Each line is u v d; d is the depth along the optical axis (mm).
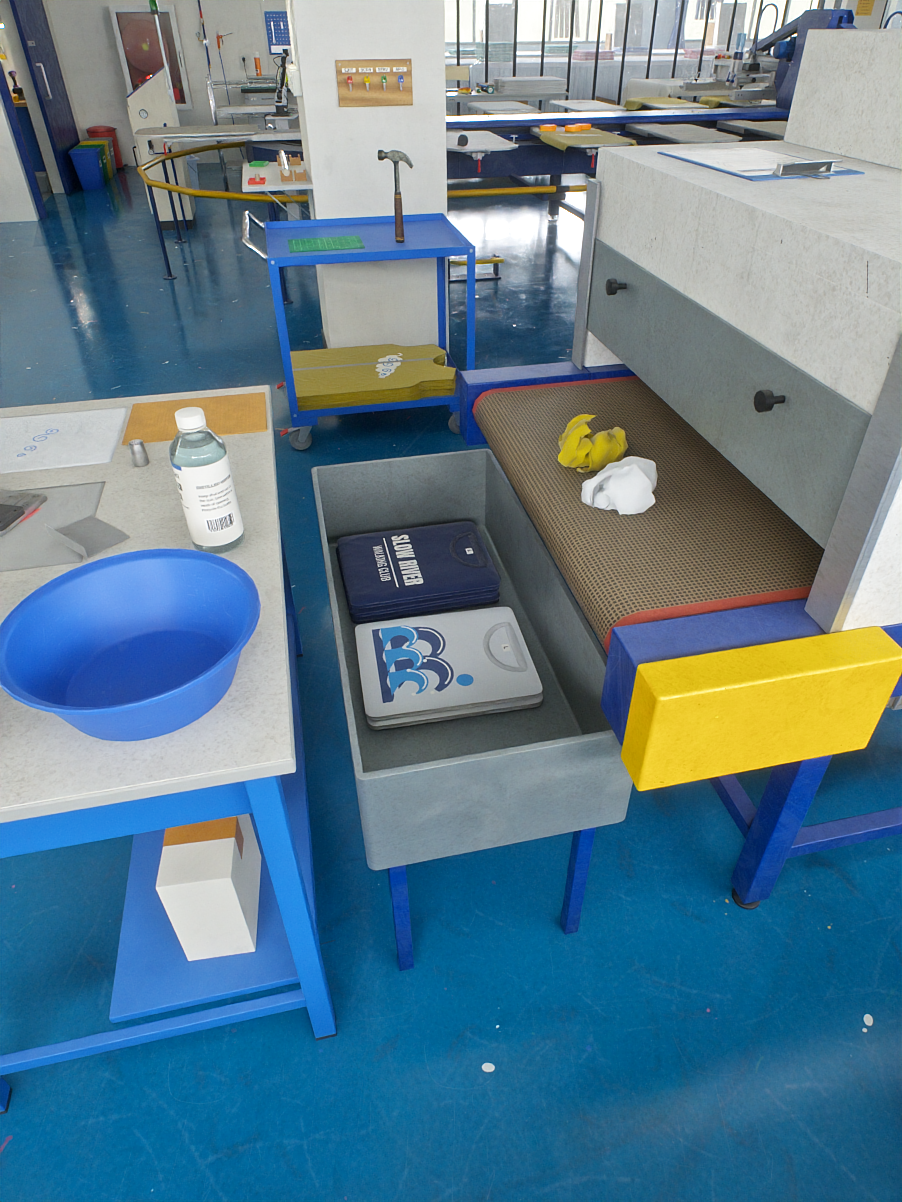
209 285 5396
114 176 9006
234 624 1050
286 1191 1249
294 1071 1391
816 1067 1393
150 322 4756
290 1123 1326
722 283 1245
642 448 1563
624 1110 1339
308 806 1705
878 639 1056
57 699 973
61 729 956
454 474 1974
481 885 1685
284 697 999
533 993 1499
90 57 8908
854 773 1928
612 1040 1430
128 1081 1379
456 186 8408
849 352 983
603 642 1167
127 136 9436
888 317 911
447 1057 1408
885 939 1584
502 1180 1260
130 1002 1324
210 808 1040
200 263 5870
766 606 1129
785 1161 1279
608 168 1602
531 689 1527
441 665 1583
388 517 2009
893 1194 1243
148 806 1011
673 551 1265
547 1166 1275
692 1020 1458
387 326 3751
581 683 1451
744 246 1173
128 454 1551
